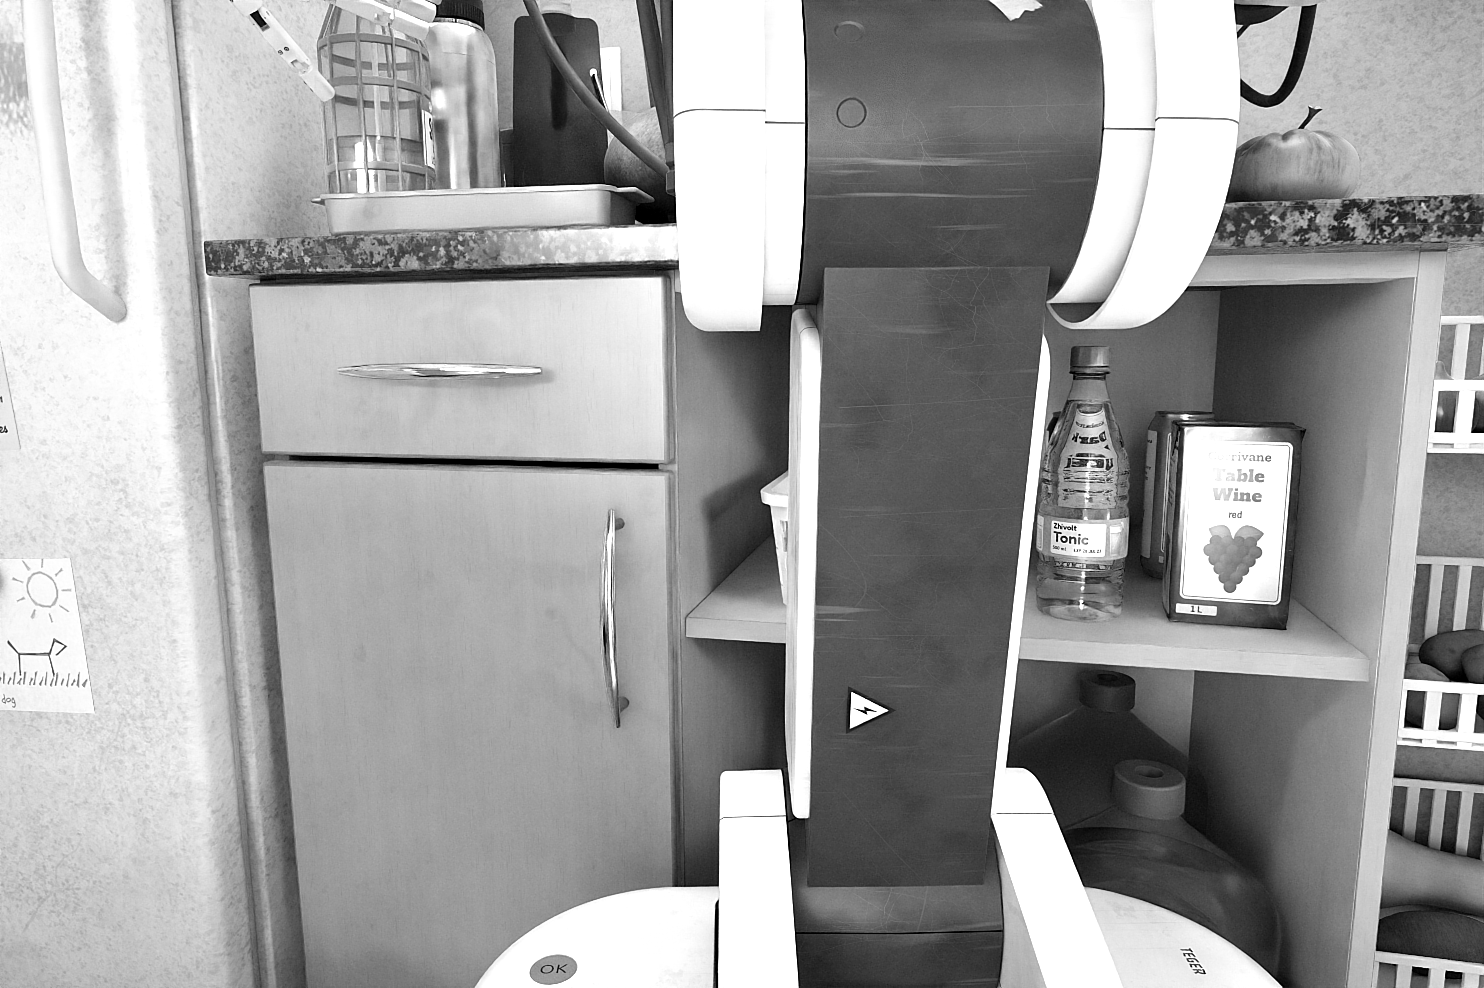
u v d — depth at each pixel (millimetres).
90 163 808
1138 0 386
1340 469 797
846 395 426
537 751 868
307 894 953
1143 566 984
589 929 648
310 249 800
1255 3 505
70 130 807
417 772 901
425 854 913
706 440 904
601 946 629
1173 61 362
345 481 872
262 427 884
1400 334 693
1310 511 863
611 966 609
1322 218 627
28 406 861
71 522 869
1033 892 501
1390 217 618
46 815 930
